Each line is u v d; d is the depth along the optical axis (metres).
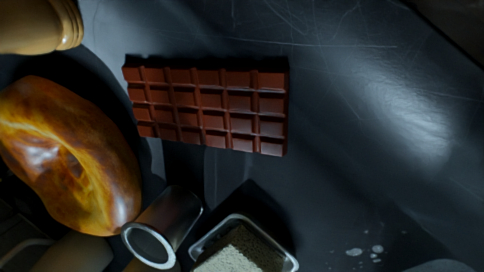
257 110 0.210
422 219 0.209
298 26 0.175
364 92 0.180
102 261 0.413
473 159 0.175
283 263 0.269
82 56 0.256
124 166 0.265
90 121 0.247
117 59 0.243
